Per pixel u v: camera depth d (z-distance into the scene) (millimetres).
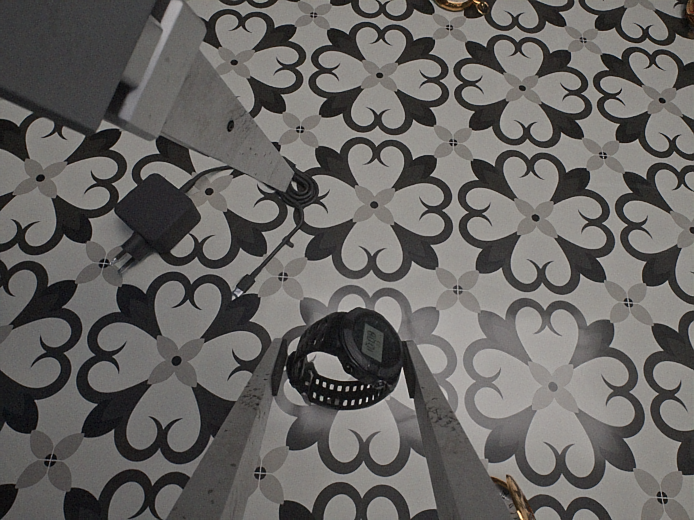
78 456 309
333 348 178
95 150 395
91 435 314
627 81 458
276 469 313
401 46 458
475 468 123
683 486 323
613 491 320
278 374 182
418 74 446
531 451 326
